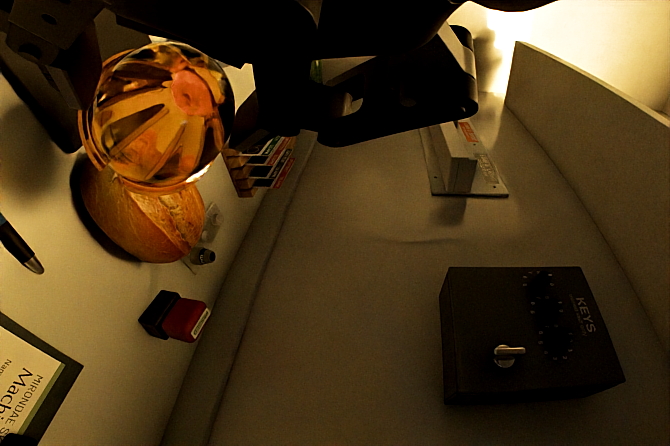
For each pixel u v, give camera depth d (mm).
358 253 443
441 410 261
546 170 526
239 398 301
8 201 126
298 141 720
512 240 410
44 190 153
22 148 133
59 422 145
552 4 612
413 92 63
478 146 608
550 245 388
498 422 237
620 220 333
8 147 123
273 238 476
